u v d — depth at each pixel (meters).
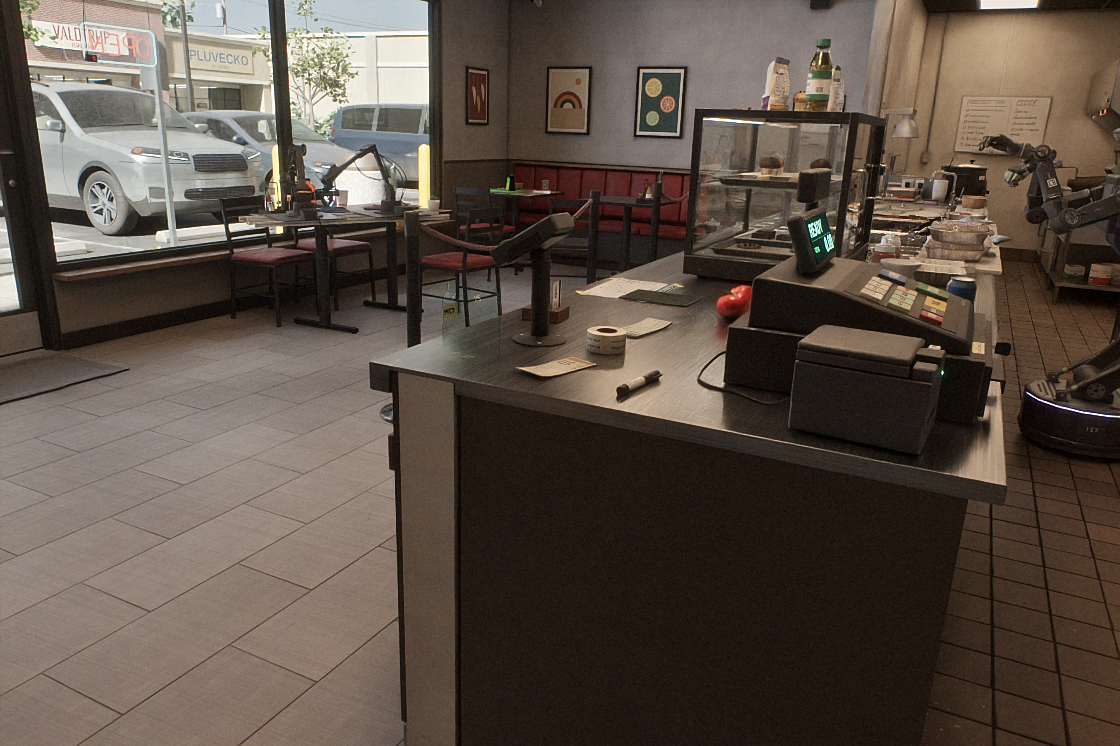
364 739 1.836
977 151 9.651
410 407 1.495
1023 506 3.145
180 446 3.421
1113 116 8.960
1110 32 8.823
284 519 2.830
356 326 5.525
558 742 1.531
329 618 2.278
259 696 1.961
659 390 1.404
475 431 1.440
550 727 1.530
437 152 7.717
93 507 2.866
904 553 1.148
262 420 3.750
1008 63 9.309
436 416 1.472
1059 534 2.928
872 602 1.186
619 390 1.369
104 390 4.074
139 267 4.925
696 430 1.247
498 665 1.552
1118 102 7.290
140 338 5.038
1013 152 3.333
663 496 1.301
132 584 2.407
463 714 1.628
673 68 7.731
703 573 1.302
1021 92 9.320
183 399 3.986
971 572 2.647
